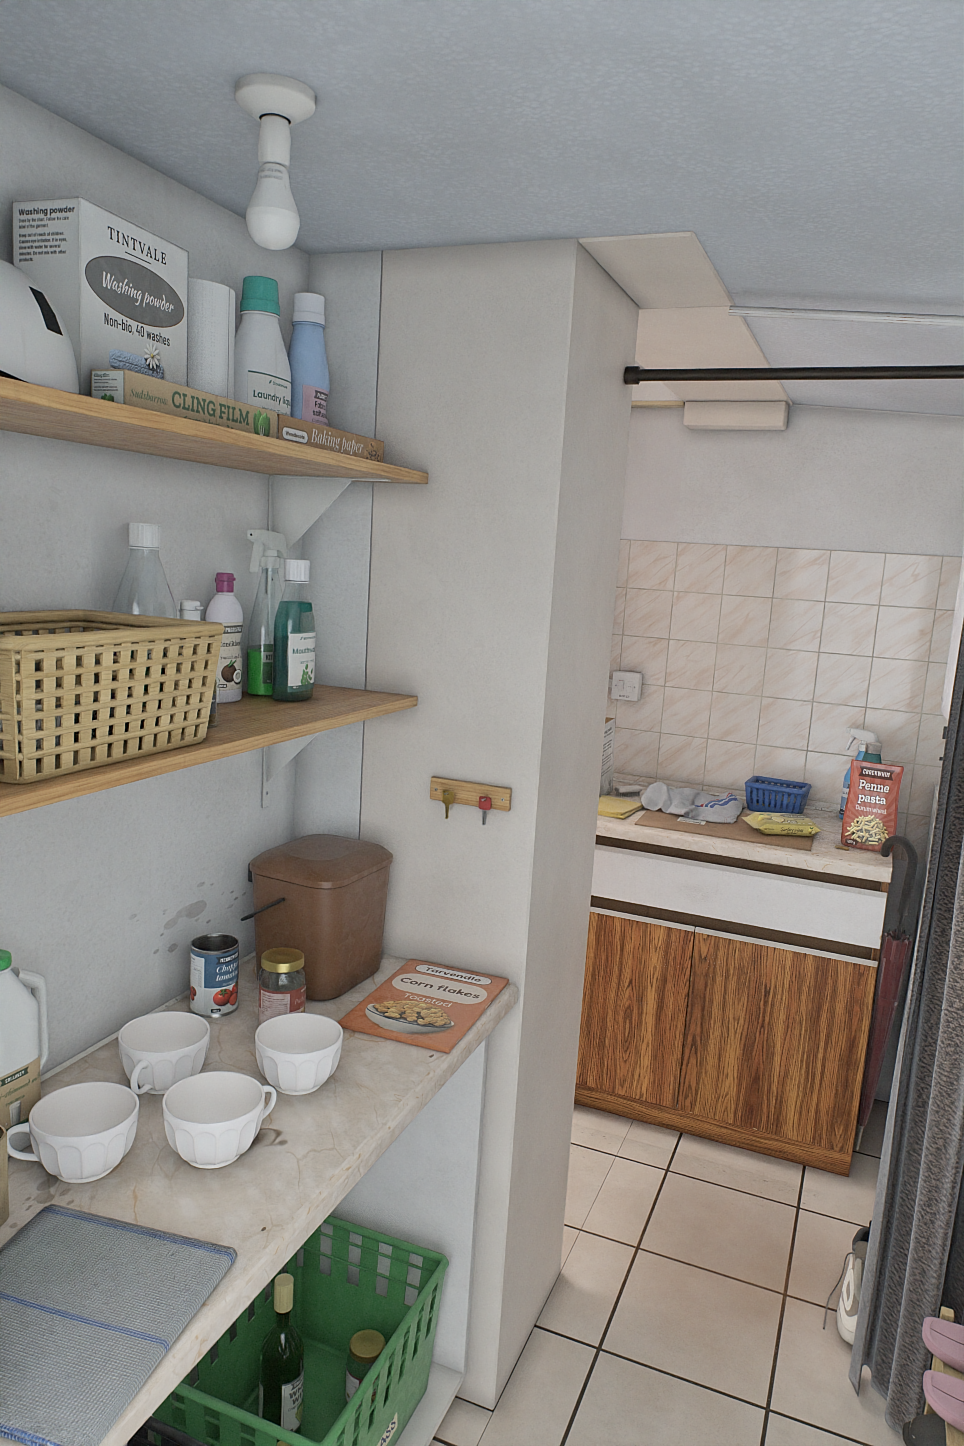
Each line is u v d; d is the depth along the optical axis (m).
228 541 1.601
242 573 1.645
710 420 2.934
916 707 2.921
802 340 2.092
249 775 1.734
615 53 0.968
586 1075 2.900
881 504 2.884
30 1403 0.841
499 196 1.378
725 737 3.145
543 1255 2.118
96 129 1.231
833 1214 2.550
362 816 1.828
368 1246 1.876
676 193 1.326
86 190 1.250
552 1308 2.173
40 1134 1.115
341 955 1.639
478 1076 1.787
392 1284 1.862
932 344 1.981
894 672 2.931
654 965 2.774
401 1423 1.736
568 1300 2.199
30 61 1.062
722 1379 2.010
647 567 3.164
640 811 2.902
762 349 2.231
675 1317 2.168
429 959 1.816
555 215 1.441
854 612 2.950
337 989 1.647
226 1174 1.180
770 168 1.201
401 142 1.215
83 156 1.240
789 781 3.020
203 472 1.523
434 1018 1.586
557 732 1.757
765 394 2.770
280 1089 1.362
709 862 2.717
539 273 1.566
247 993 1.653
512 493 1.633
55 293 1.113
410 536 1.713
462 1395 1.923
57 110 1.182
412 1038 1.517
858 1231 2.329
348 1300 1.901
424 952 1.818
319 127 1.185
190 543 1.515
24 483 1.216
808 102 1.018
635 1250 2.373
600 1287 2.244
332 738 1.829
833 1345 2.116
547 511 1.615
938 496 2.825
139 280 1.189
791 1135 2.692
